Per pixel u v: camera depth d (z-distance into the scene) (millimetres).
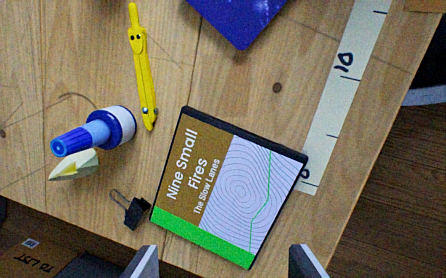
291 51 209
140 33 231
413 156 889
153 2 228
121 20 240
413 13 181
